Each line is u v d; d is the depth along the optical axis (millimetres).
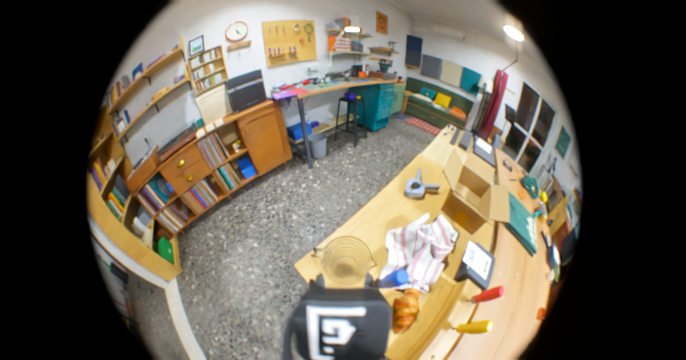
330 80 1540
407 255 393
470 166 507
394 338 243
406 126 2670
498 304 188
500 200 345
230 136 1462
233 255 1112
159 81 478
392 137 2343
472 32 1030
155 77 406
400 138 2328
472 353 112
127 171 497
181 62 563
